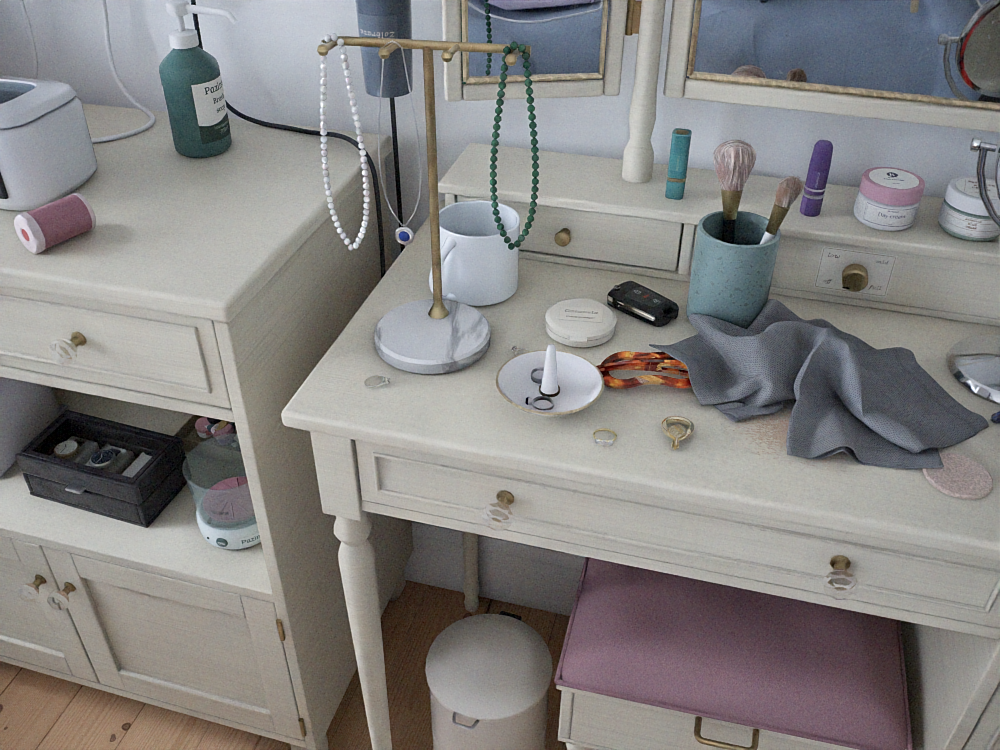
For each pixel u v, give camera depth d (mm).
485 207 1001
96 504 1192
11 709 1445
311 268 1019
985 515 730
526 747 1237
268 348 952
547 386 839
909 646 1072
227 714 1305
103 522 1194
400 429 816
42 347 958
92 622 1260
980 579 752
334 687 1321
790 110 1024
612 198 996
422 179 1203
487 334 908
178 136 1078
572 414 833
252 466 972
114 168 1073
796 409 804
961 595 767
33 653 1364
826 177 938
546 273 1036
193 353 901
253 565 1136
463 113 1134
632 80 1053
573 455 788
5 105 937
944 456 782
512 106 1111
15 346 969
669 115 1065
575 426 820
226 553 1152
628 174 1026
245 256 903
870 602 800
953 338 933
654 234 999
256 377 936
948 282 940
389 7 971
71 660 1343
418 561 1627
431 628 1580
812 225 947
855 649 994
